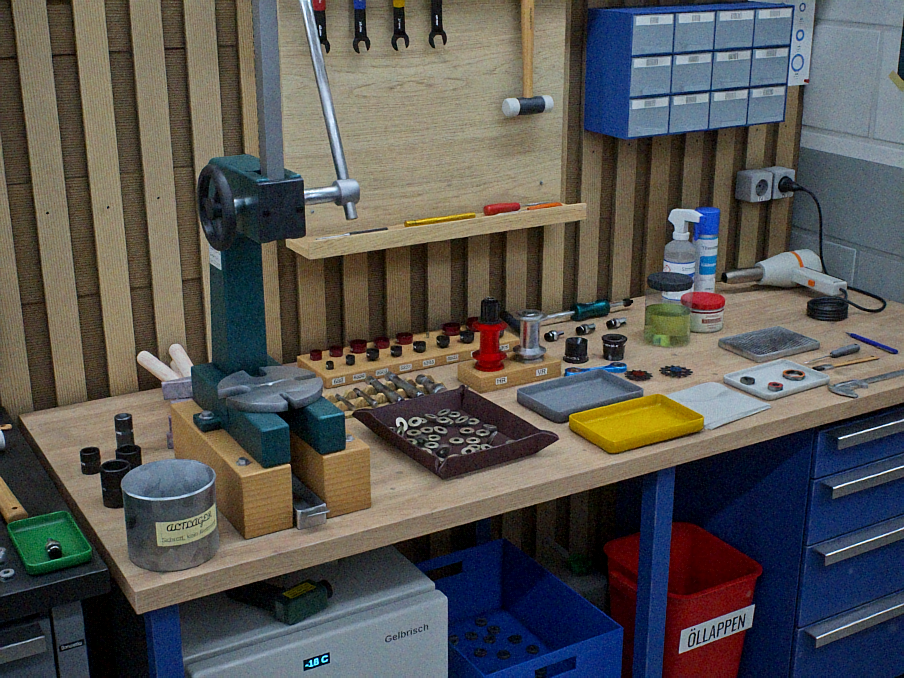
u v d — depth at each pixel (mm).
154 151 2174
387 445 2052
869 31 2761
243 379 1854
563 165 2634
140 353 2259
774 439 2401
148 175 2181
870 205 2840
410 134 2381
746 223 2957
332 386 2296
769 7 2606
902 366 2408
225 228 1654
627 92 2483
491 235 2613
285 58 2208
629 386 2260
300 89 2240
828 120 2905
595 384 2308
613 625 2273
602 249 2778
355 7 2228
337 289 2461
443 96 2394
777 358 2451
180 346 2279
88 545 1651
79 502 1854
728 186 2893
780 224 3016
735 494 2528
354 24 2237
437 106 2394
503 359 2289
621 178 2724
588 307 2672
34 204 2101
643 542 2179
